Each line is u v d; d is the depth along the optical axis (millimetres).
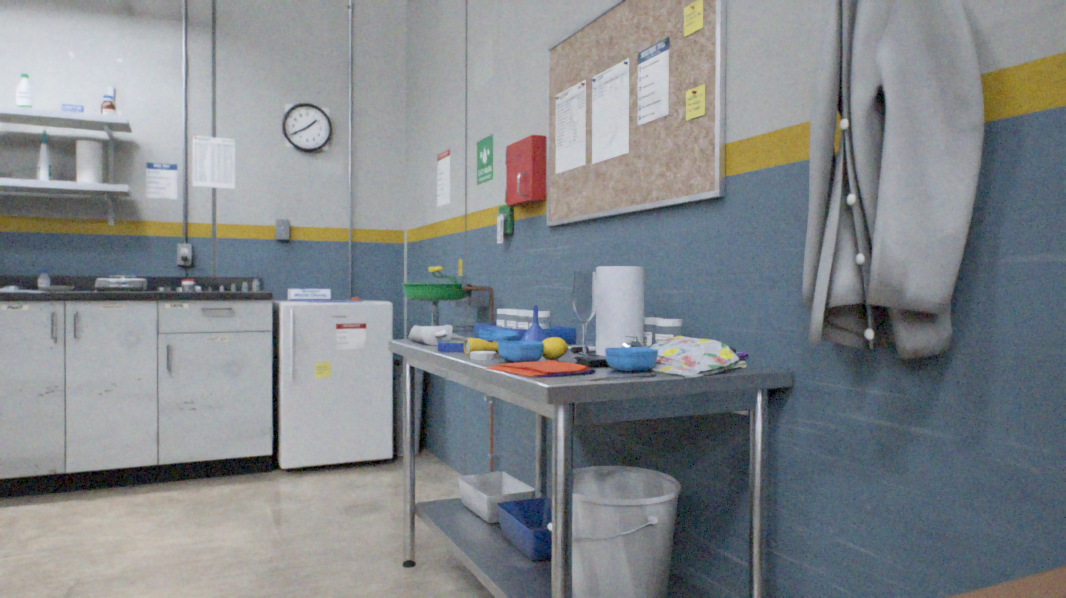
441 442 3807
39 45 3646
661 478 1713
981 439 1175
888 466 1334
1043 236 1089
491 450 3061
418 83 4197
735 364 1488
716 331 1778
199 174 3960
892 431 1326
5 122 3543
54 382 3118
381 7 4371
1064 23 1062
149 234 3862
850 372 1412
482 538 2061
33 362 3085
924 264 1129
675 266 1931
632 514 1505
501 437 3049
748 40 1673
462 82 3494
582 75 2363
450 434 3670
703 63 1795
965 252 1199
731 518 1729
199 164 3959
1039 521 1094
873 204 1196
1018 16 1121
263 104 4095
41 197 3656
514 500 2207
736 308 1712
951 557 1223
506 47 2993
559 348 1721
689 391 1429
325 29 4234
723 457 1755
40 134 3652
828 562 1462
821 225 1276
